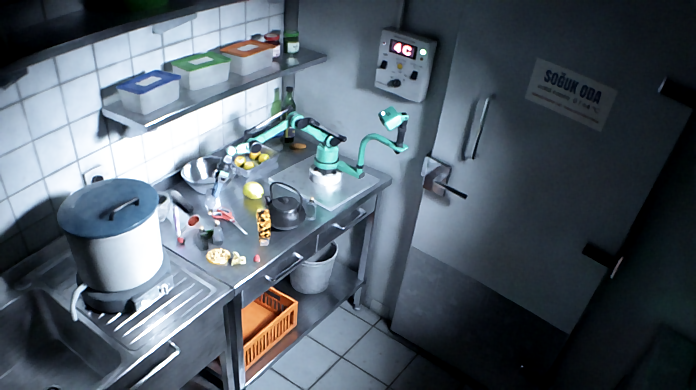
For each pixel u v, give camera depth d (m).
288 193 2.202
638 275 1.895
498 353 2.550
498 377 2.650
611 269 1.872
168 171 2.136
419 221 2.343
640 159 1.548
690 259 1.709
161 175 2.117
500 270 2.237
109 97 1.672
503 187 1.966
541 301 2.199
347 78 2.137
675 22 1.212
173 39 1.730
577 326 2.238
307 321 2.638
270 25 2.065
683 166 1.526
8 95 1.363
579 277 2.002
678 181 1.569
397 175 2.339
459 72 1.751
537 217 1.956
